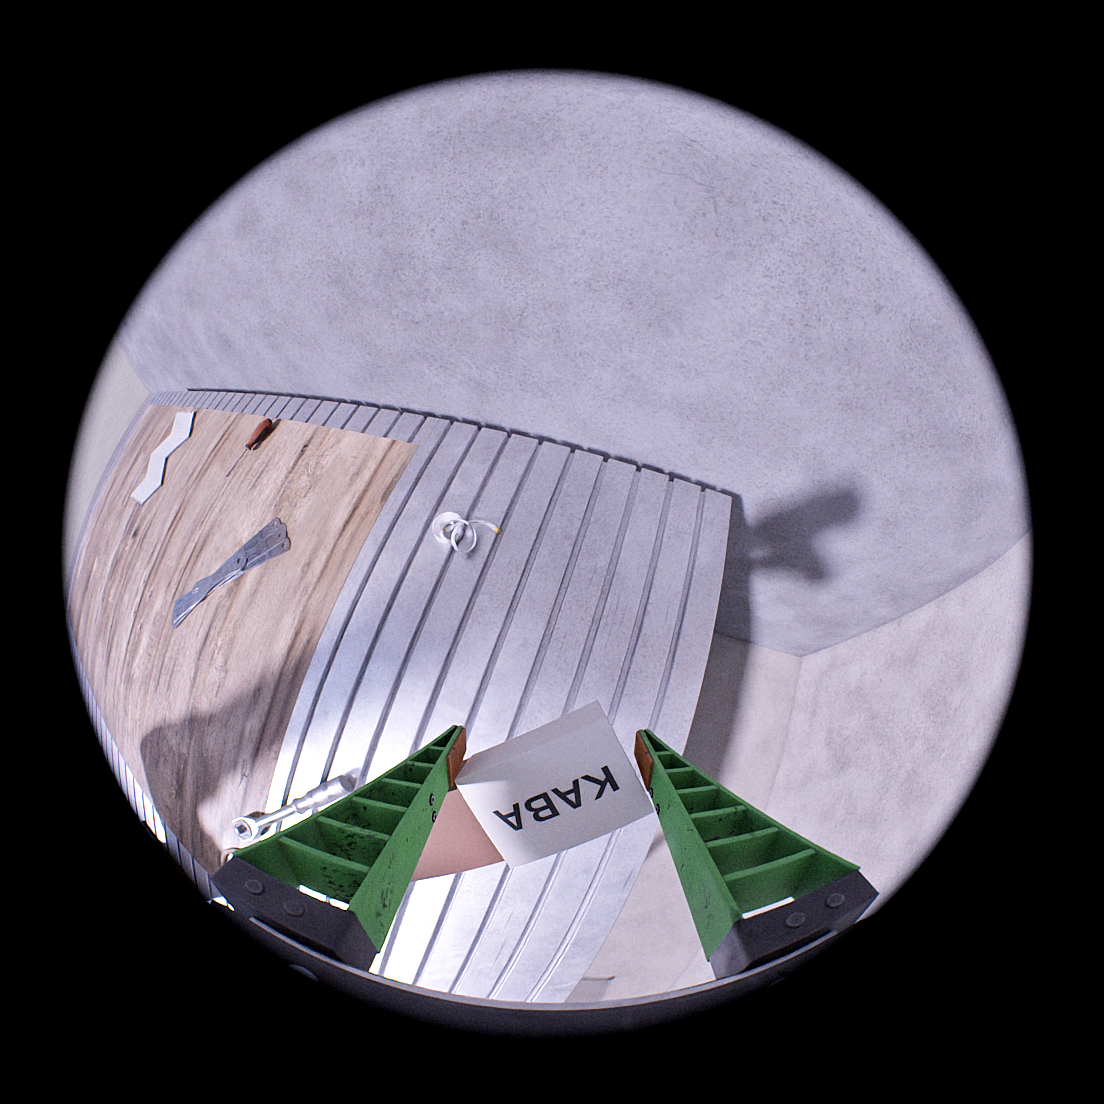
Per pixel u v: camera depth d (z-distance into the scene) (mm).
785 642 1189
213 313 544
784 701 1208
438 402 706
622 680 454
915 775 455
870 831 500
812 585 812
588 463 566
